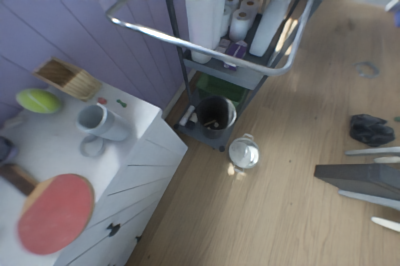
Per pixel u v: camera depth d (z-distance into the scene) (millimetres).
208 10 395
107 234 345
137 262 734
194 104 939
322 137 951
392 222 680
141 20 507
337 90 1094
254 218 785
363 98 1055
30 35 283
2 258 206
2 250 210
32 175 254
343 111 1020
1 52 260
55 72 314
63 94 326
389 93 1059
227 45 606
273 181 856
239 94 943
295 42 184
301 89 1114
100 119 242
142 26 522
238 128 1015
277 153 923
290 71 1193
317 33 1366
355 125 888
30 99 252
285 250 723
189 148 967
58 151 270
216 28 528
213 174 891
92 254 317
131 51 525
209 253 734
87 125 218
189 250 743
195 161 929
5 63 269
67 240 203
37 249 199
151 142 350
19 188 224
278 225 767
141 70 616
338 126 976
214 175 888
